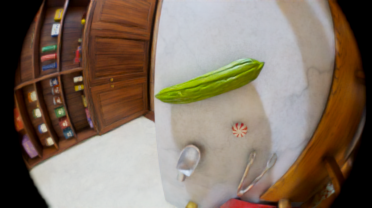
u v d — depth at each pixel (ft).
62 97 1.647
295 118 0.368
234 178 0.634
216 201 0.822
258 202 0.574
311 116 0.313
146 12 3.226
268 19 0.319
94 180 1.474
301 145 0.359
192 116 0.663
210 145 0.656
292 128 0.384
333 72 0.184
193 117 0.661
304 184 0.307
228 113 0.548
